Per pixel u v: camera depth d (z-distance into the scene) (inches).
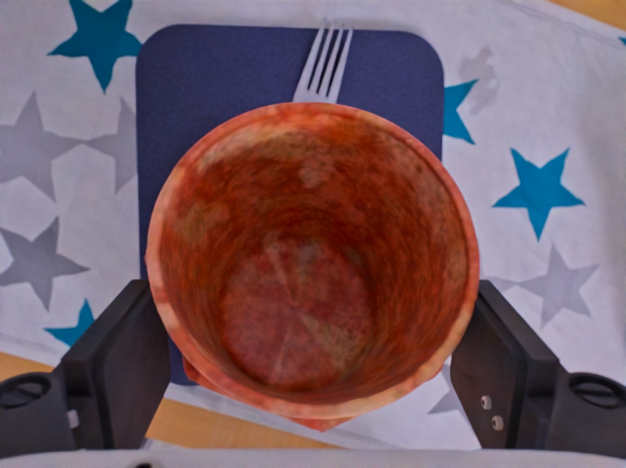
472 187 12.96
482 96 12.77
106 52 11.97
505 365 3.72
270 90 12.11
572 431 2.86
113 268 12.43
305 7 12.24
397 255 6.36
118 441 3.77
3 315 12.33
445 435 13.49
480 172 12.94
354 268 7.82
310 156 5.79
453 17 12.54
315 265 7.87
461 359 4.81
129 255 12.44
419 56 12.31
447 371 13.34
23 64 11.85
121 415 3.83
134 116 12.16
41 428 2.87
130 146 12.21
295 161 5.87
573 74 12.91
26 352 12.44
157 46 11.82
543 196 13.13
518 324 3.92
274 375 7.18
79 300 12.44
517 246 13.18
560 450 2.71
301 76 12.14
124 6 11.92
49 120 12.01
